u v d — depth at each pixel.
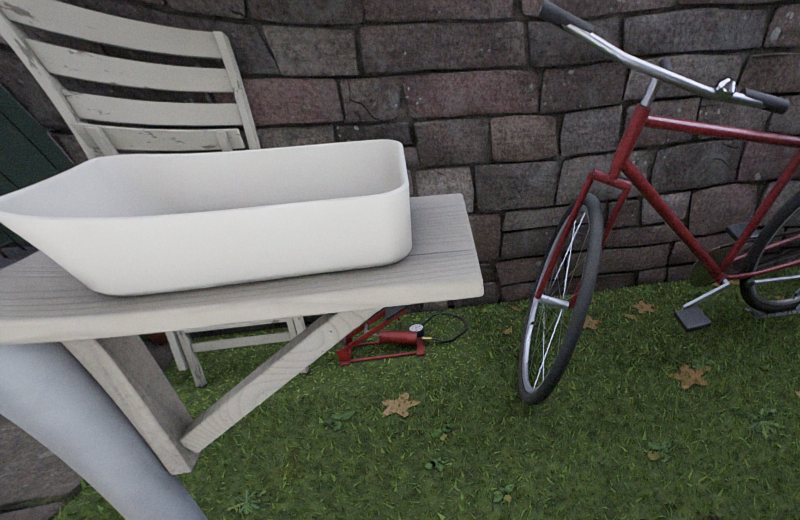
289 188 0.398
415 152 1.752
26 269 0.336
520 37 1.608
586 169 1.898
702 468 1.416
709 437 1.515
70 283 0.323
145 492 0.433
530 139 1.792
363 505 1.356
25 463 1.532
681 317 1.665
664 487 1.369
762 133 1.339
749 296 1.871
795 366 1.751
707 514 1.305
